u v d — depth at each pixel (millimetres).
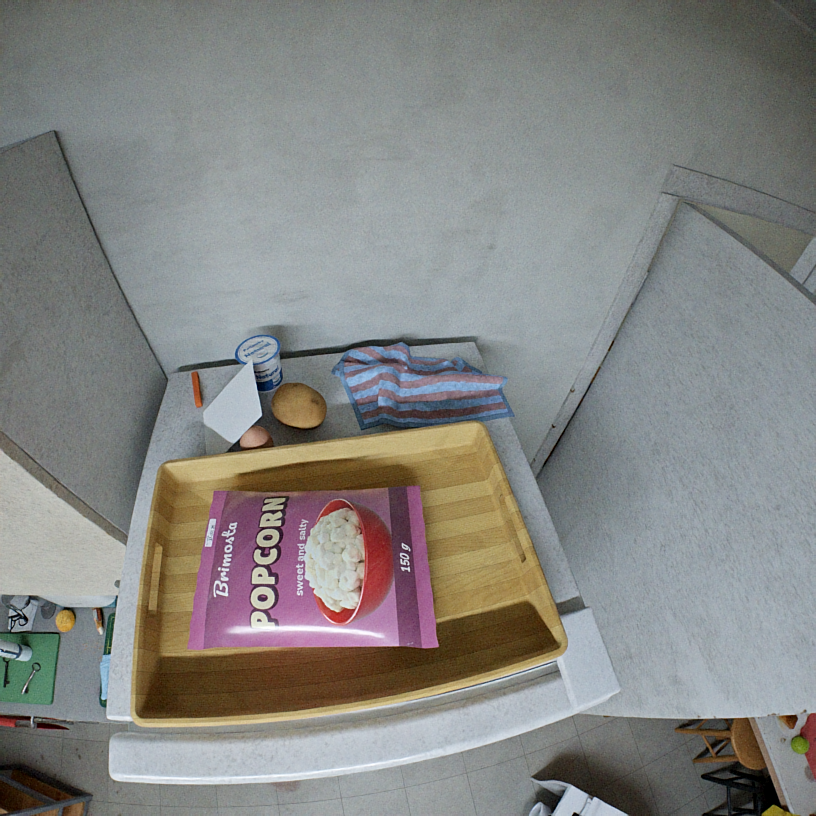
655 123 433
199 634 310
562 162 473
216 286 517
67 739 1149
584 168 484
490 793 1280
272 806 1171
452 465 490
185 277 491
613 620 798
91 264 390
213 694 289
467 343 667
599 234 581
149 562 334
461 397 567
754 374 447
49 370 314
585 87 390
